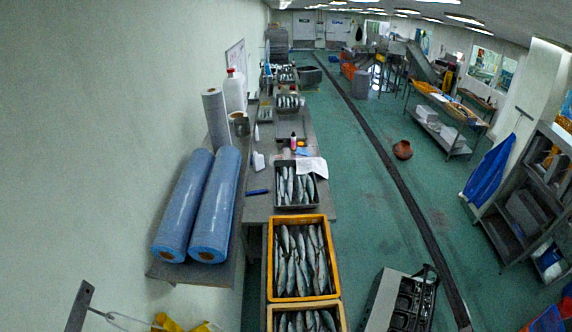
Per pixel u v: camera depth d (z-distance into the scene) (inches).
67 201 10.46
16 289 4.40
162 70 24.90
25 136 6.96
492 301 53.79
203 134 42.08
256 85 139.89
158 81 24.17
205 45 40.88
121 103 17.26
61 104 9.91
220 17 49.92
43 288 6.48
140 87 20.34
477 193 84.45
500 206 70.87
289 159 79.16
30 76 6.78
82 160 12.34
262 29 186.89
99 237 13.34
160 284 21.46
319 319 37.86
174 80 28.67
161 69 24.61
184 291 27.32
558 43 30.94
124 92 17.58
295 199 66.93
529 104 52.58
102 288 12.12
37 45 6.74
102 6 11.92
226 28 57.08
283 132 100.11
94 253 12.34
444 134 141.75
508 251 62.74
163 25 23.37
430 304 45.87
